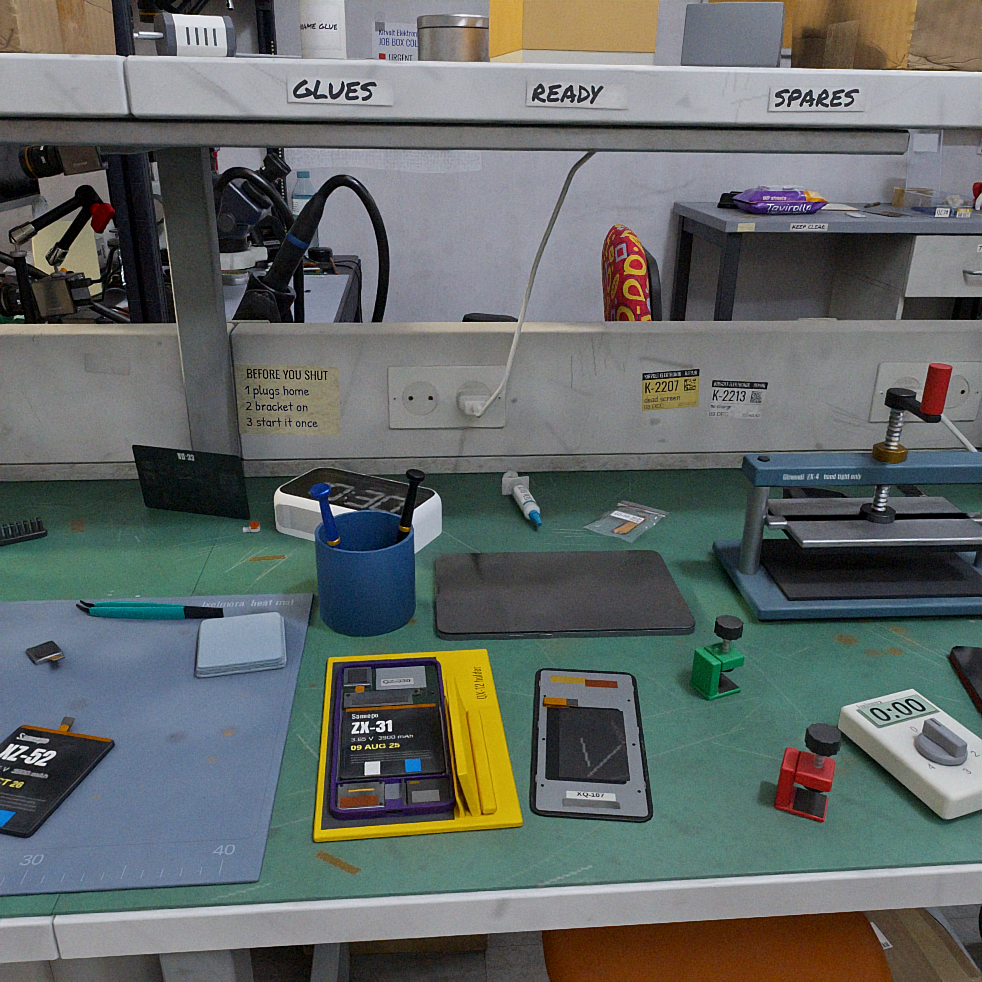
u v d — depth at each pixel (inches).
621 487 37.90
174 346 35.71
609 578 29.95
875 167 99.17
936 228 83.64
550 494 37.11
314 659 25.83
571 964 29.94
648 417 38.56
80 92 23.22
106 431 36.82
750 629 27.66
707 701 24.26
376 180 95.38
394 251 98.37
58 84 23.11
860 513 29.40
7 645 26.09
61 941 17.77
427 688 24.13
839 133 25.64
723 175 98.15
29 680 24.53
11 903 17.84
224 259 67.44
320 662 25.69
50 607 28.08
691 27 28.00
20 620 27.35
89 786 20.77
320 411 37.22
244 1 87.97
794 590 28.34
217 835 19.43
